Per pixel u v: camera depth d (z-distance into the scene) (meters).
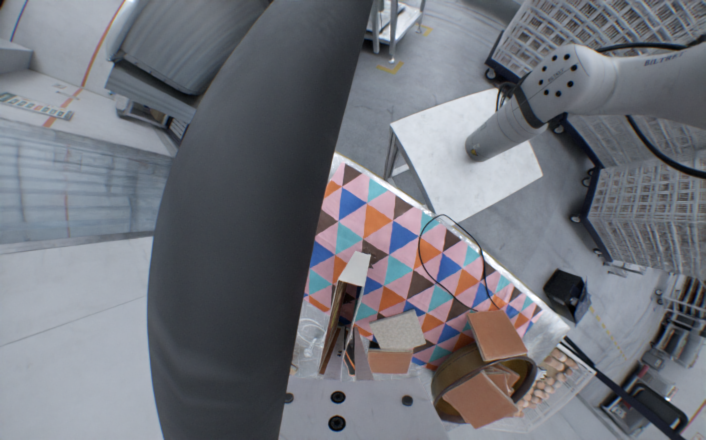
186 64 0.458
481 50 0.871
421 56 0.993
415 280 0.268
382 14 0.789
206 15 0.295
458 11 0.845
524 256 0.941
